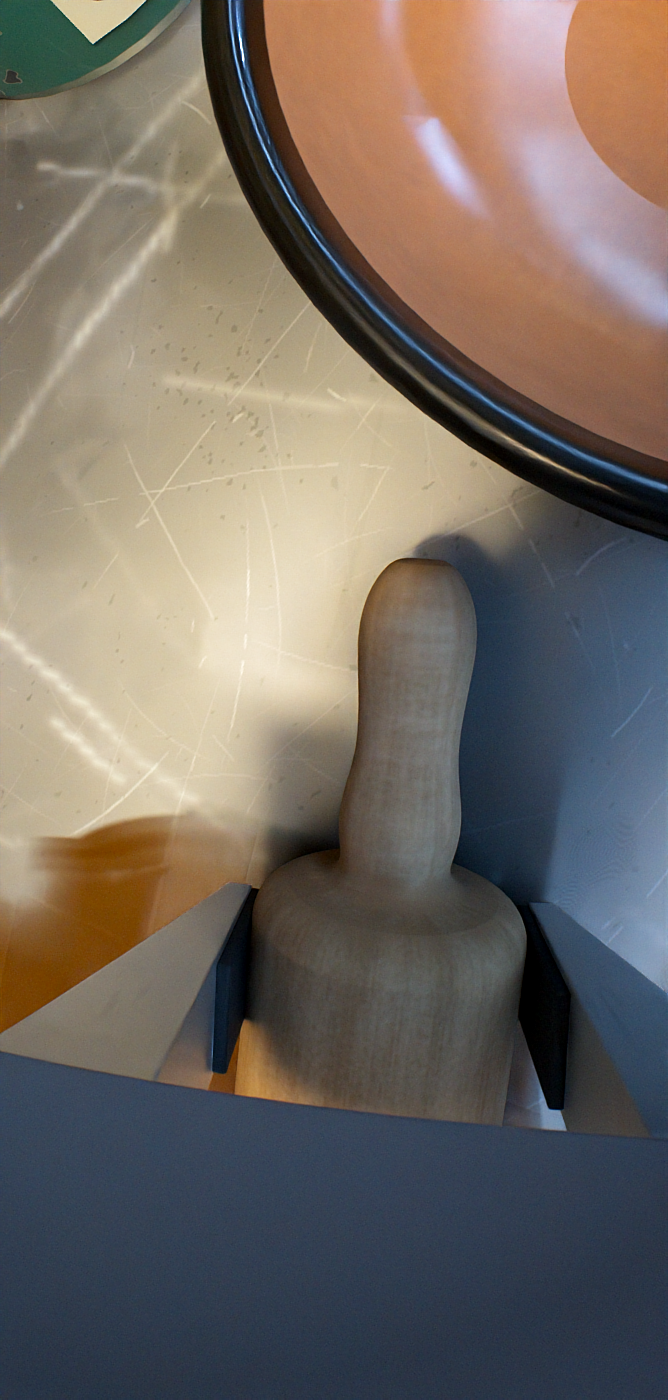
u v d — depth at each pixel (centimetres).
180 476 16.4
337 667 14.7
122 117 17.9
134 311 17.2
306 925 10.7
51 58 17.3
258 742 15.2
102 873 16.2
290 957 10.6
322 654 14.9
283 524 15.5
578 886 12.5
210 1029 10.0
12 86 18.4
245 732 15.3
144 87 17.7
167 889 15.5
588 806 12.7
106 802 16.4
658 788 12.2
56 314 18.1
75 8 16.0
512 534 13.7
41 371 18.1
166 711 16.1
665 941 11.9
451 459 14.3
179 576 16.2
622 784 12.5
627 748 12.5
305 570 15.2
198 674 15.9
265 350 15.9
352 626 14.7
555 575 13.3
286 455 15.6
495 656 13.6
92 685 16.8
